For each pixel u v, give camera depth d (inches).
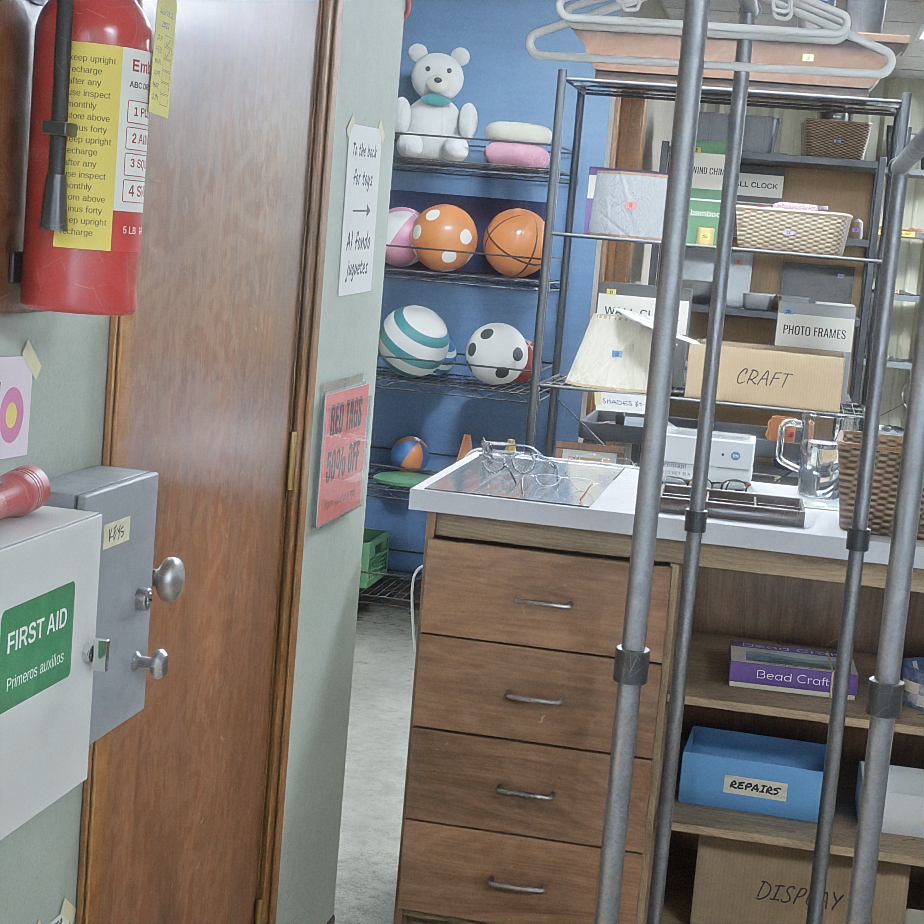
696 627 148.91
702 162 198.65
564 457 198.29
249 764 104.64
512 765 128.95
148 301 80.49
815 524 127.07
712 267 312.80
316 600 115.70
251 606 101.56
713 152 198.26
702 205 199.17
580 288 245.85
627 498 132.04
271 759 108.31
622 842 72.51
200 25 83.23
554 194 188.44
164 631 87.43
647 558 70.89
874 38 181.96
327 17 102.49
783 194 309.59
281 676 107.73
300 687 114.09
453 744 129.65
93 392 75.24
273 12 93.78
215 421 91.66
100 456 76.77
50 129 61.45
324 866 125.95
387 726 194.00
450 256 231.15
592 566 126.13
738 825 128.82
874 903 130.20
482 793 129.64
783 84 185.61
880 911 130.18
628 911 128.47
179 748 91.64
